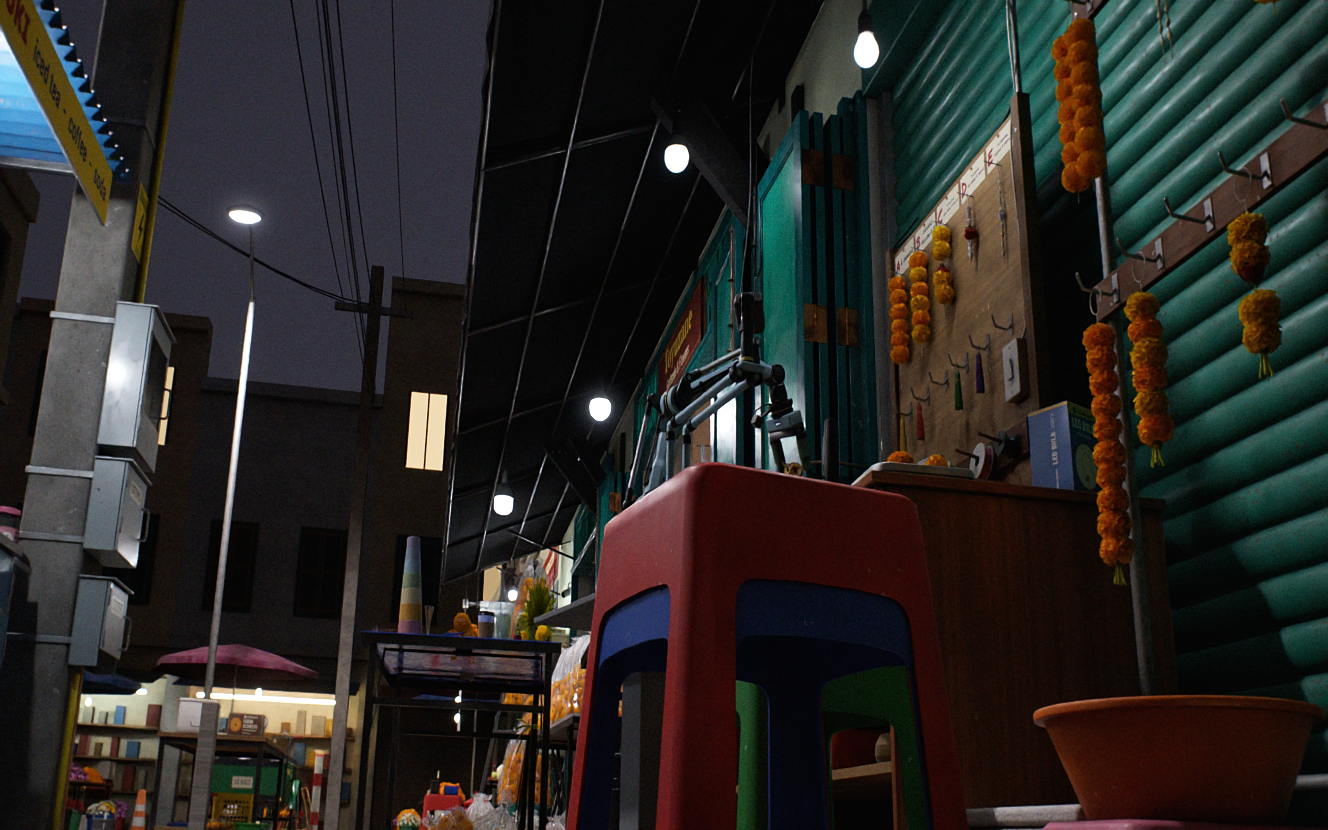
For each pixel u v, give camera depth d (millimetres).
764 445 4292
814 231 4021
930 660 1095
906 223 3843
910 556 1123
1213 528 2224
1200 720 1130
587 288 6532
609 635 1207
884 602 1099
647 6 4202
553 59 4319
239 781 11022
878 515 1122
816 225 4007
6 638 3581
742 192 4701
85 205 4403
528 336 6720
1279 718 1133
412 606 4032
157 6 4657
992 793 1989
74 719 4120
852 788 2562
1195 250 1833
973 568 2085
